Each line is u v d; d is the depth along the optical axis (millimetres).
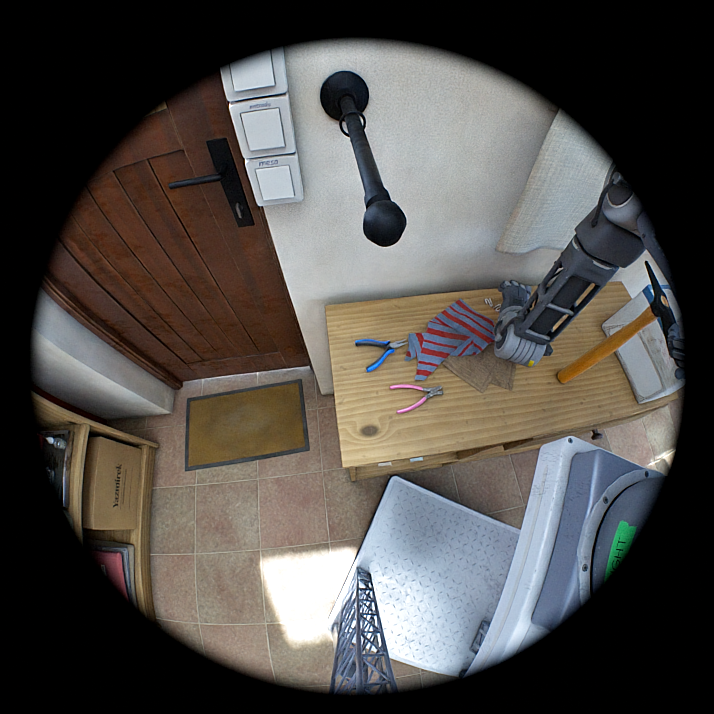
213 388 1490
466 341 695
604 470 216
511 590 234
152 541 1163
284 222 556
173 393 1469
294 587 1110
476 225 624
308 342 987
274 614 1061
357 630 475
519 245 541
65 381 967
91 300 850
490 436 618
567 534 215
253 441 1364
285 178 443
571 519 219
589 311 771
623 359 685
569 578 185
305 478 1305
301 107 375
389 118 406
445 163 484
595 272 344
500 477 1307
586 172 405
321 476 1309
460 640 882
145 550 1114
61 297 761
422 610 934
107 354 1015
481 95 377
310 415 1432
